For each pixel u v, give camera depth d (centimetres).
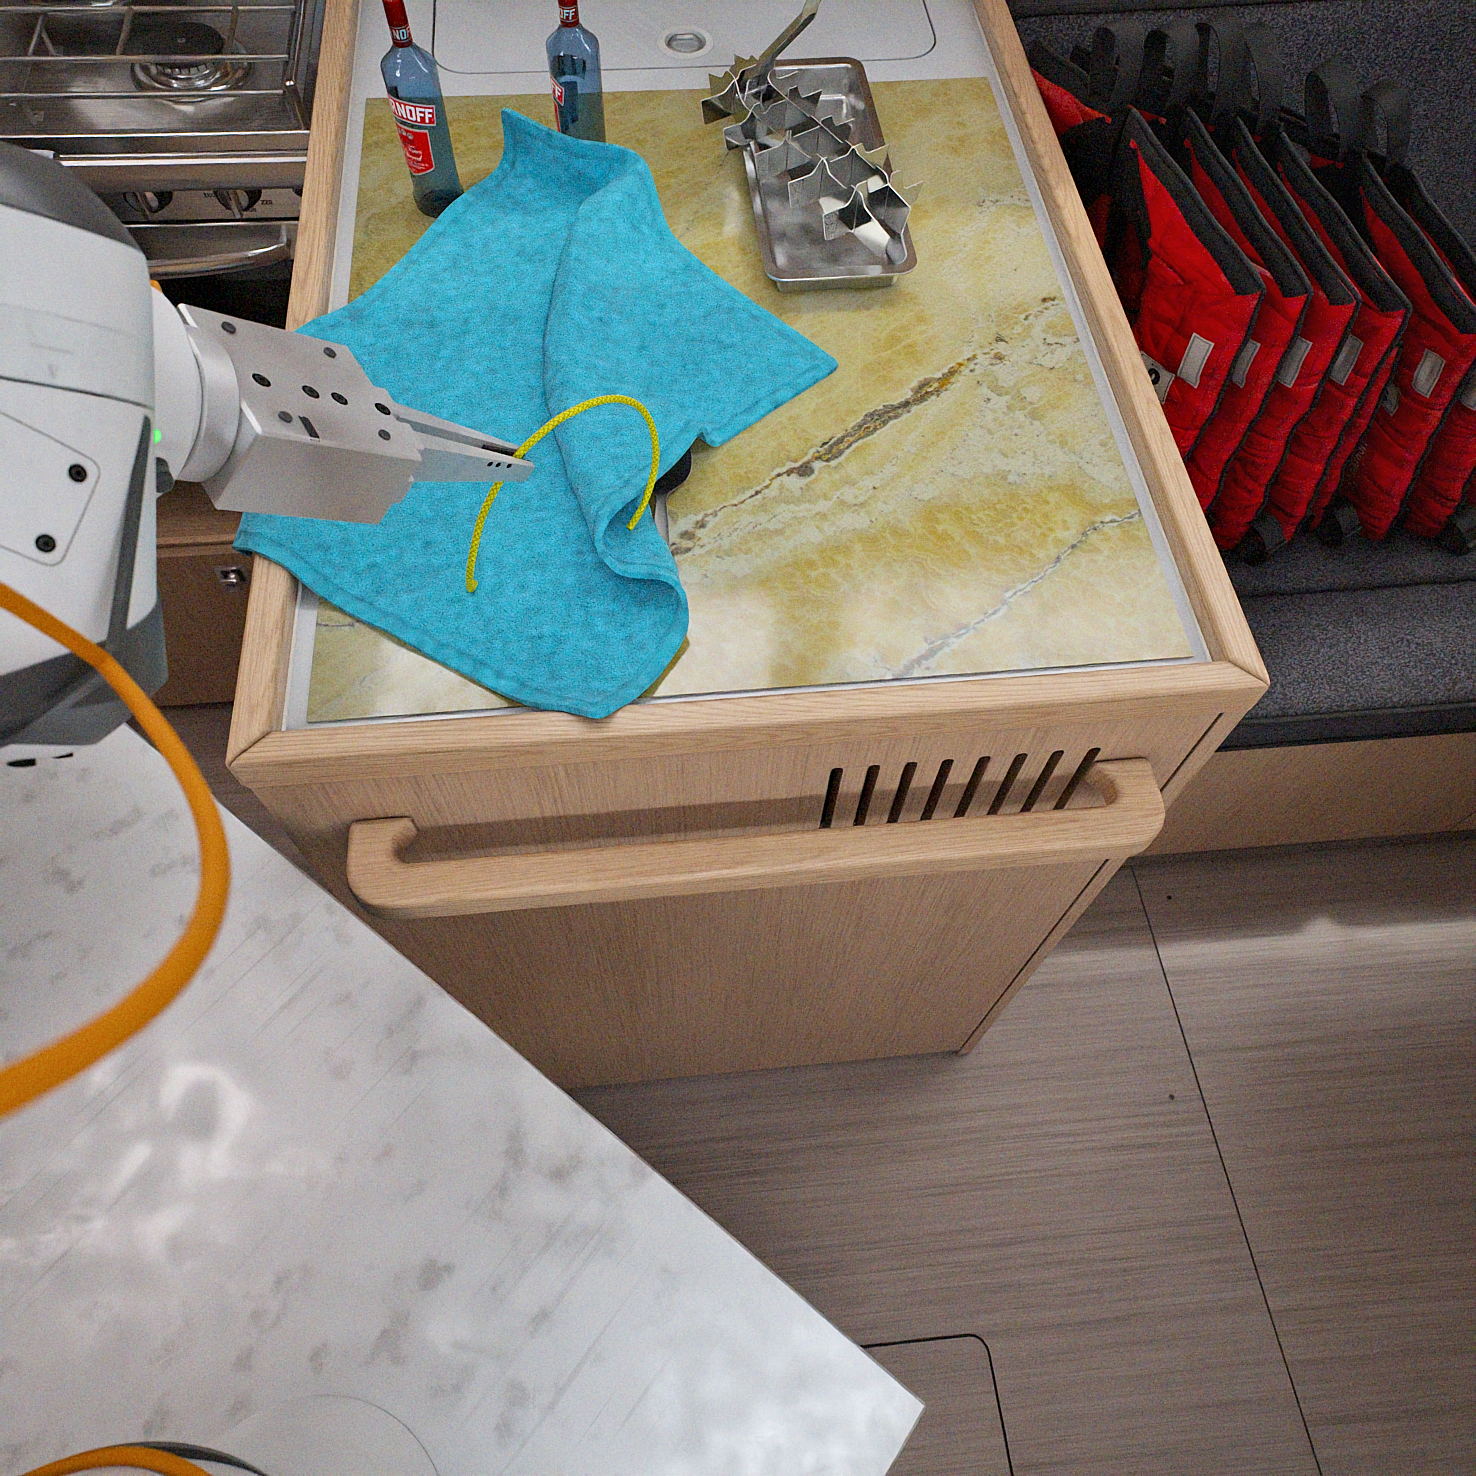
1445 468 118.5
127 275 33.4
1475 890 162.1
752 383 82.2
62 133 100.5
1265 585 130.8
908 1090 146.0
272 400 48.7
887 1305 133.7
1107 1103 145.9
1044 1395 129.6
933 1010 127.6
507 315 85.2
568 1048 125.8
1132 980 154.1
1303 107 122.2
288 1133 61.4
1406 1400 130.5
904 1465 126.0
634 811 75.4
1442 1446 128.5
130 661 34.7
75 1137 61.1
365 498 53.7
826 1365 56.5
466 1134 61.5
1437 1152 144.1
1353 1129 145.2
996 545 75.7
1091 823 73.0
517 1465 54.2
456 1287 57.8
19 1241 58.6
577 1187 60.3
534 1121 61.9
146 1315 57.0
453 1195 60.0
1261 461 113.9
